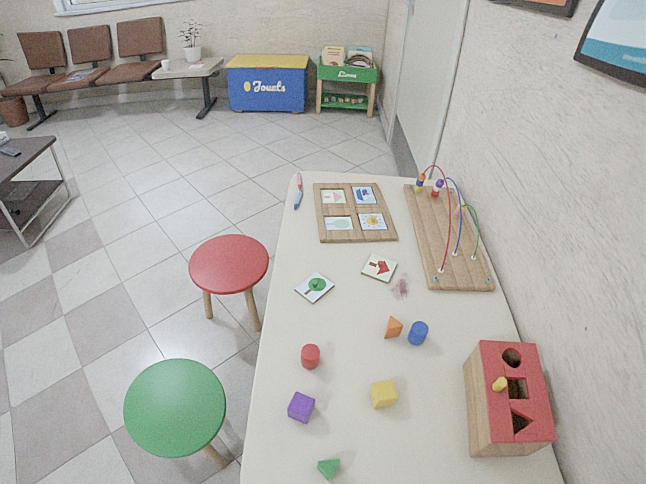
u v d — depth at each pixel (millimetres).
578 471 432
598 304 453
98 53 2556
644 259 368
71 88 2367
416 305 736
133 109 2873
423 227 908
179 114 2735
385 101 2611
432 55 1398
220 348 1177
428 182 1114
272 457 492
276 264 810
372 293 757
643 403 349
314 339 665
